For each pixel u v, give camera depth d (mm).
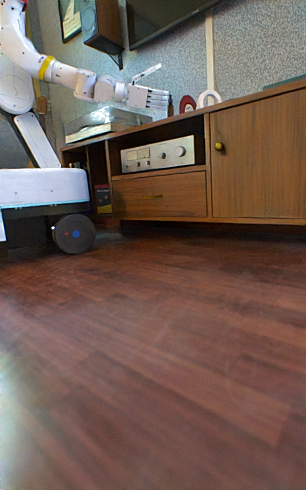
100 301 656
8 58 1070
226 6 1303
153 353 434
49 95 2388
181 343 456
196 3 1317
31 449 283
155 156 1192
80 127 1469
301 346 426
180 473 249
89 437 292
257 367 384
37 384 381
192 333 485
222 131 950
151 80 1661
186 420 305
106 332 509
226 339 459
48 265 1029
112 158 1373
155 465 258
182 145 1093
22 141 1213
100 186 1518
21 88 1106
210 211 1040
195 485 238
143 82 1702
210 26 1355
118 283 775
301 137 798
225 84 1374
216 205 1019
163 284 742
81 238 1184
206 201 1045
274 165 861
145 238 1455
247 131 895
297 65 1161
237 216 973
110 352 445
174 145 1117
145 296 667
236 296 630
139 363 411
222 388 349
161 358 420
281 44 1185
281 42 1182
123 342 471
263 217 915
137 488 239
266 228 1363
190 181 1073
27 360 438
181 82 1532
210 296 641
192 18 1422
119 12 1723
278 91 808
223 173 977
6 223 1119
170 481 243
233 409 316
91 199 1659
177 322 528
